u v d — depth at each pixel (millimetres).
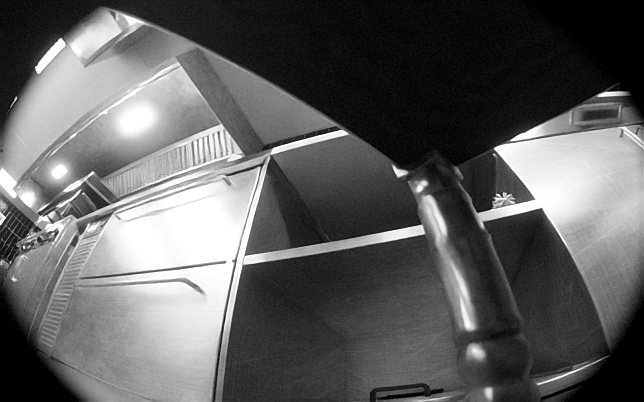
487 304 146
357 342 945
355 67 193
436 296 678
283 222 787
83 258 815
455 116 224
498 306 144
